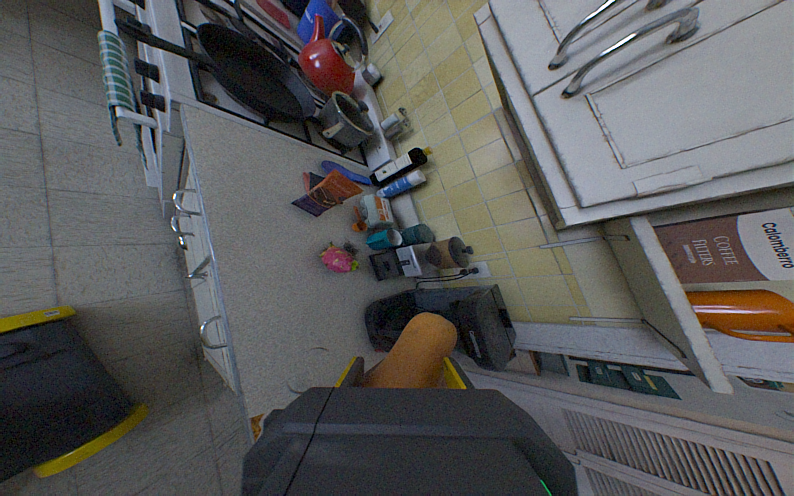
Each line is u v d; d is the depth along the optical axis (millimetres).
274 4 678
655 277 300
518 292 583
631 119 221
